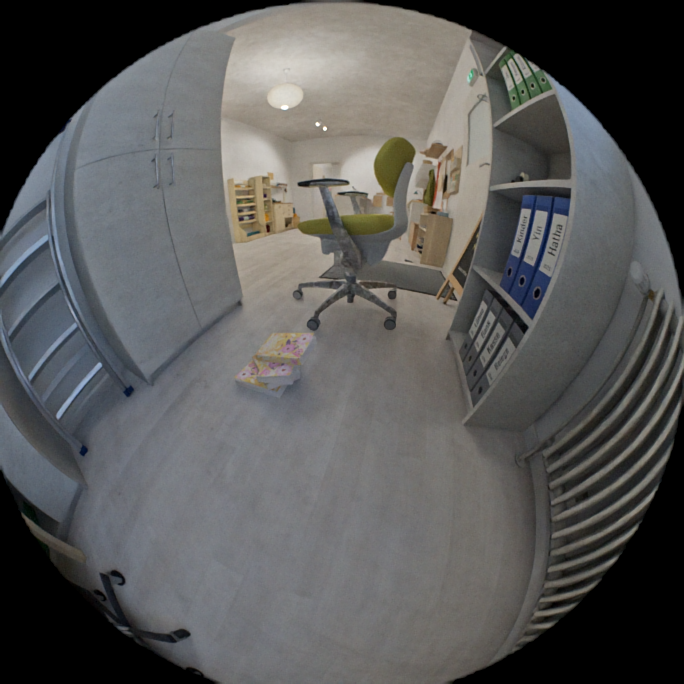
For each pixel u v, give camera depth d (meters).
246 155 2.848
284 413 0.647
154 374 0.725
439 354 0.888
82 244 0.245
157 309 0.654
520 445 0.493
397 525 0.376
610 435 0.136
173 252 0.652
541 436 0.431
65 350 0.384
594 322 0.220
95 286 0.353
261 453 0.532
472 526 0.334
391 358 0.865
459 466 0.482
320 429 0.604
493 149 0.351
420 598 0.205
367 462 0.519
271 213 4.042
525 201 0.295
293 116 2.320
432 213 1.827
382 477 0.483
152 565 0.183
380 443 0.565
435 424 0.606
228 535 0.335
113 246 0.375
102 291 0.387
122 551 0.160
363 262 0.990
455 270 1.140
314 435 0.587
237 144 2.468
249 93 1.185
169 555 0.236
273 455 0.530
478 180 0.961
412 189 4.197
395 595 0.225
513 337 0.411
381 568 0.290
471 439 0.547
